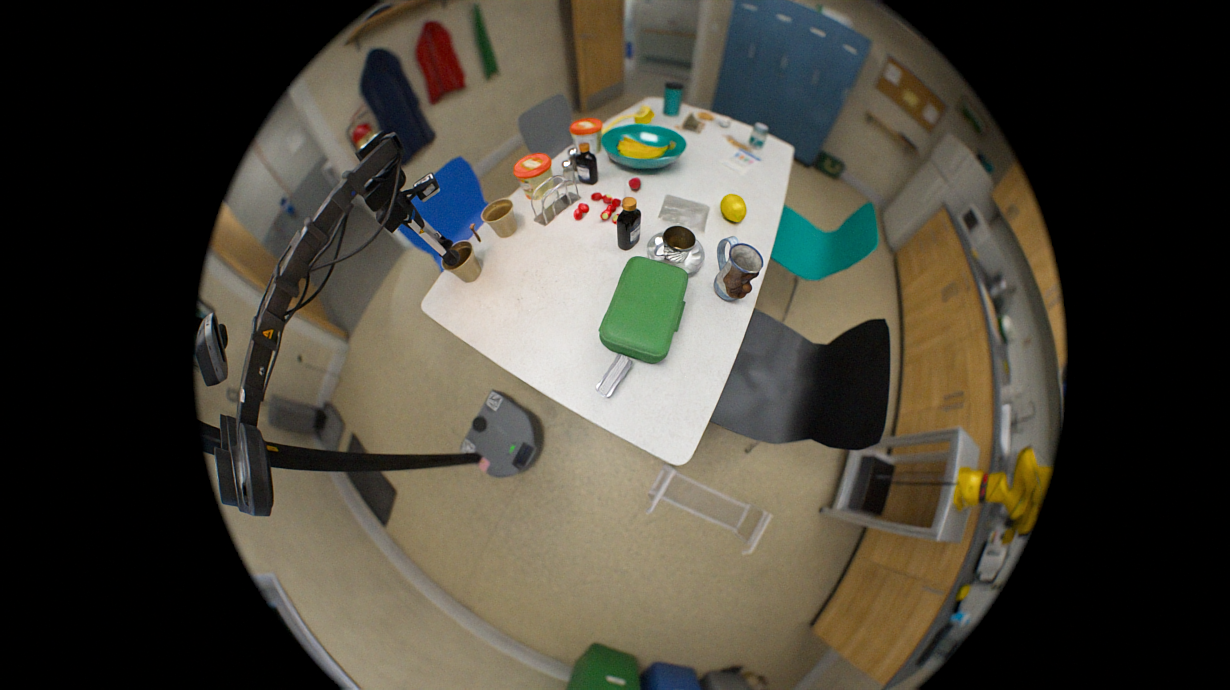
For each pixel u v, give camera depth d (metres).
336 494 0.849
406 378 1.269
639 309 0.501
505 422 1.066
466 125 1.301
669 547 1.061
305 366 0.909
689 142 0.803
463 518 1.064
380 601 0.498
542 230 0.650
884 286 1.535
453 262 0.490
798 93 1.231
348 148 0.578
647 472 1.169
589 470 1.168
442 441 1.177
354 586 0.436
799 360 0.860
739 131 0.868
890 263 1.628
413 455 0.613
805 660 0.708
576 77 1.792
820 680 0.491
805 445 1.197
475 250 0.635
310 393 0.987
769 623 0.879
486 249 0.635
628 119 0.860
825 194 1.826
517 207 0.681
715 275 0.613
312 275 1.592
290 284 0.130
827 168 1.858
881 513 0.833
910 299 1.300
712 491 1.125
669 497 1.135
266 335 0.106
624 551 1.054
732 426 0.792
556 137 1.084
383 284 1.473
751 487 1.143
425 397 1.241
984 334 0.504
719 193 0.707
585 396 0.527
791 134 1.681
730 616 0.920
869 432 0.487
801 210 1.708
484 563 0.995
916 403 1.012
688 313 0.582
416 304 1.413
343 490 0.932
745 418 0.805
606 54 1.580
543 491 1.132
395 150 0.196
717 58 1.463
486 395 1.257
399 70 0.436
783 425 0.796
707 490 1.131
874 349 0.564
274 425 0.537
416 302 1.417
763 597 0.947
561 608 0.941
